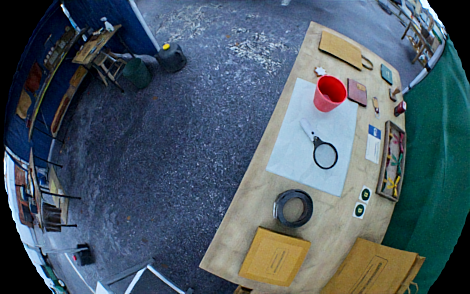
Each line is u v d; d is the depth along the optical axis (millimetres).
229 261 437
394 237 413
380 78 564
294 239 386
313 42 628
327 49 592
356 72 575
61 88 1445
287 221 423
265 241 391
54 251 467
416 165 450
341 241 421
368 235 411
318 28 659
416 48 1242
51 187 1120
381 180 434
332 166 475
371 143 493
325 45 599
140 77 1395
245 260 380
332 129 519
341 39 614
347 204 452
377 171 466
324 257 413
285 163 503
